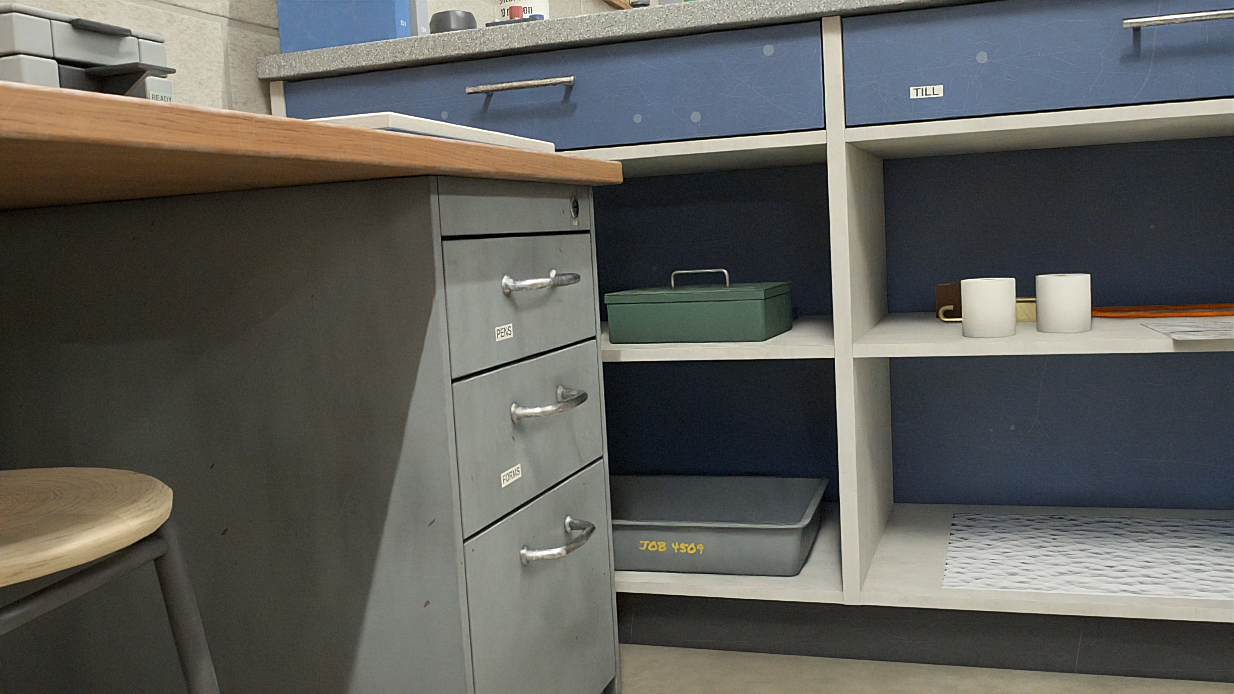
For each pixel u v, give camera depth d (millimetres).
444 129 1000
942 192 1957
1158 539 1724
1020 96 1417
